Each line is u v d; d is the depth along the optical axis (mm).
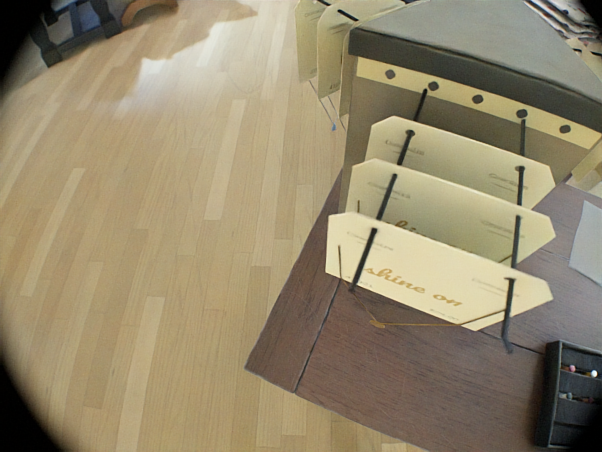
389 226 143
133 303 1151
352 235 166
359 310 409
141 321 1116
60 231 1317
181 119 1670
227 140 1579
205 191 1416
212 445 912
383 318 404
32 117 1757
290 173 1463
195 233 1305
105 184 1450
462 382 360
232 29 2166
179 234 1303
